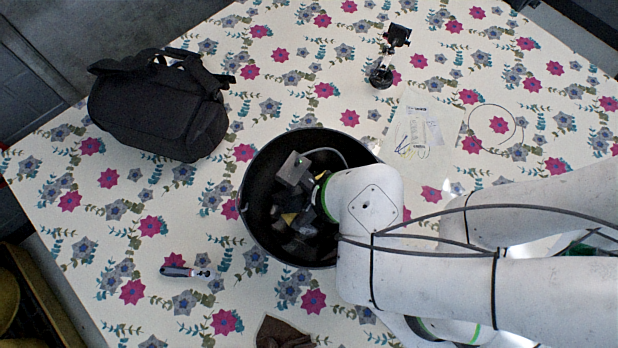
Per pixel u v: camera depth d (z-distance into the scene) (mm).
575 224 541
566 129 1095
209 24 1241
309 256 939
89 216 979
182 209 989
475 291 450
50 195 1001
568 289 390
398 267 506
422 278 484
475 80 1161
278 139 827
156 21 1431
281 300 902
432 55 1198
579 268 400
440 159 1052
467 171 1039
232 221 977
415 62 1186
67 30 1203
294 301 901
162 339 865
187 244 953
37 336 1462
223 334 870
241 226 972
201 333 871
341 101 1126
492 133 1087
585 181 511
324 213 669
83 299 897
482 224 672
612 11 2127
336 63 1181
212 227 971
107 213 983
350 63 1182
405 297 493
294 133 835
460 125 1096
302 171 705
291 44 1210
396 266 508
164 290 908
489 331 638
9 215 1579
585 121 1107
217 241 956
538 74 1173
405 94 1121
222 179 1023
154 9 1385
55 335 1463
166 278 919
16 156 1045
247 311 891
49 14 1125
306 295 907
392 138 1075
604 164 497
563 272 405
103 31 1300
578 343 382
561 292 393
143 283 914
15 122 1287
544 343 416
